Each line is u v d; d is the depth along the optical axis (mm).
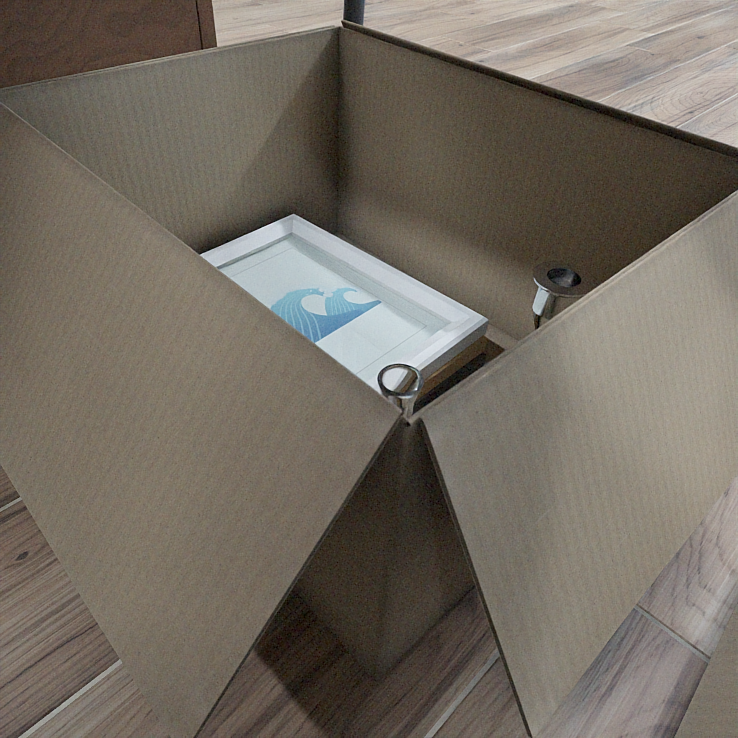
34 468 311
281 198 634
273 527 223
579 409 260
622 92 1151
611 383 274
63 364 309
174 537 249
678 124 1038
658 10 1673
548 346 244
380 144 603
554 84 1169
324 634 374
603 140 436
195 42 596
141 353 277
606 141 435
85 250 312
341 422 212
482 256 569
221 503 238
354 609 322
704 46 1416
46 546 410
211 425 247
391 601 292
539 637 256
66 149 463
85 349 301
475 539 226
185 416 256
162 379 266
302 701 346
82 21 517
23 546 410
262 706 343
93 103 460
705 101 1131
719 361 342
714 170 391
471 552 225
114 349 288
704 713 300
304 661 362
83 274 310
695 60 1328
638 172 428
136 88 476
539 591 253
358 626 329
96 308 300
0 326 349
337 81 607
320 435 217
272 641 370
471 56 1284
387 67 553
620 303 274
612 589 290
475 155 524
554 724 342
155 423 265
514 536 240
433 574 318
